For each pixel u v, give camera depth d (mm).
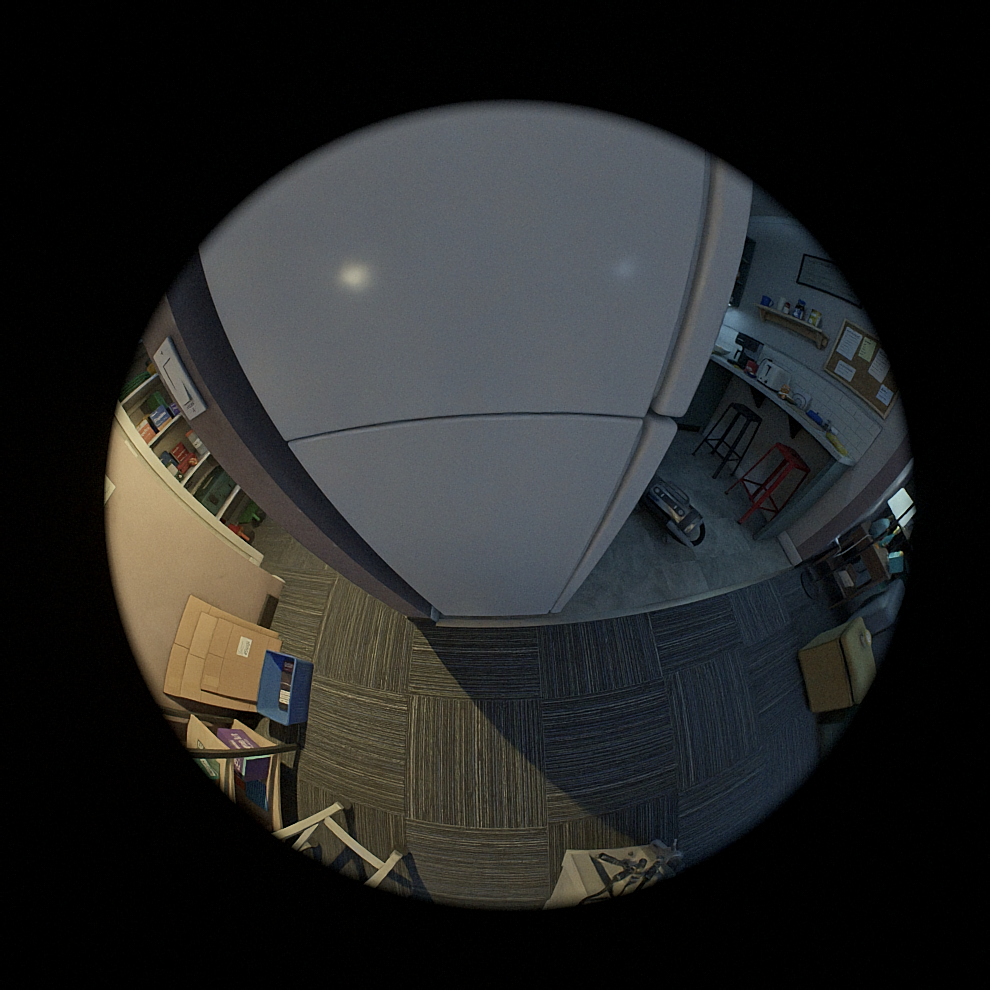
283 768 417
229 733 312
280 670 743
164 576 334
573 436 272
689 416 1967
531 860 302
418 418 246
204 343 103
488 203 91
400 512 381
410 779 549
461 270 133
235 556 761
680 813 348
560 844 354
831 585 865
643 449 288
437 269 130
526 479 329
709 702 681
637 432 265
